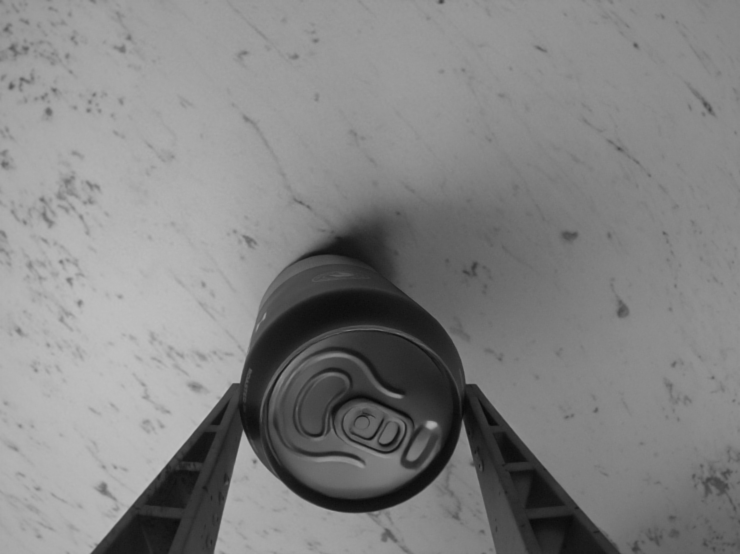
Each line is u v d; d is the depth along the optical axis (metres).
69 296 0.203
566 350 0.240
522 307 0.233
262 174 0.208
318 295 0.128
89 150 0.196
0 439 0.205
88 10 0.186
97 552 0.078
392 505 0.123
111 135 0.197
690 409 0.259
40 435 0.208
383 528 0.240
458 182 0.221
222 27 0.197
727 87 0.235
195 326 0.213
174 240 0.207
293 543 0.234
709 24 0.229
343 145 0.212
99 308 0.206
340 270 0.162
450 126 0.217
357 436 0.122
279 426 0.119
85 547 0.219
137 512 0.089
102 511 0.218
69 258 0.201
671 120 0.232
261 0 0.198
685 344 0.252
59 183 0.196
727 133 0.239
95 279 0.204
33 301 0.200
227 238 0.210
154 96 0.197
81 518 0.217
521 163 0.224
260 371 0.122
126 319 0.208
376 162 0.215
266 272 0.214
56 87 0.189
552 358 0.240
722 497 0.275
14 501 0.210
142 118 0.198
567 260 0.234
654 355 0.249
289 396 0.119
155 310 0.209
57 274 0.201
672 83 0.230
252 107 0.204
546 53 0.218
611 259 0.237
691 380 0.256
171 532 0.091
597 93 0.225
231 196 0.208
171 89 0.198
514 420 0.241
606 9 0.220
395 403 0.123
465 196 0.222
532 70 0.219
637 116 0.229
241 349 0.217
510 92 0.219
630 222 0.236
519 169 0.224
